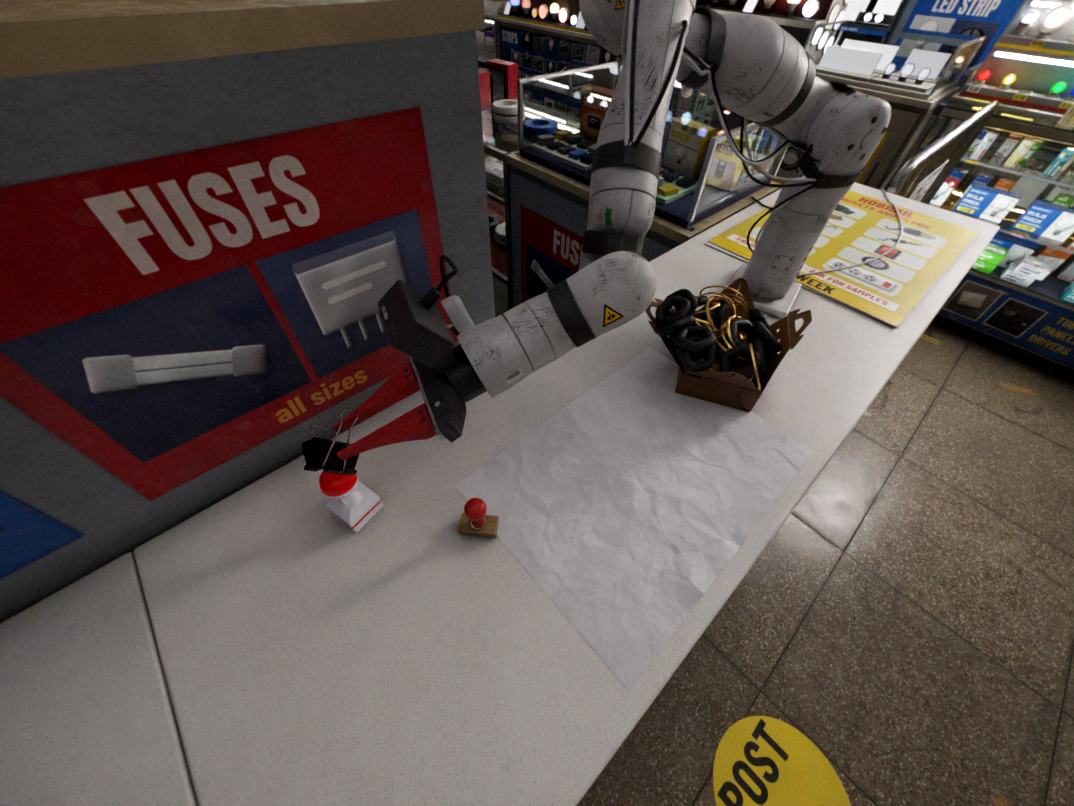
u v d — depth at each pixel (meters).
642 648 0.426
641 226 0.421
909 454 1.744
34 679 0.397
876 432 1.819
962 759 1.093
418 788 0.353
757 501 0.540
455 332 0.486
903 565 1.432
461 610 0.446
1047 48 1.779
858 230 1.044
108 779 0.352
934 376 2.064
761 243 0.774
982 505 1.593
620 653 0.422
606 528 0.511
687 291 0.646
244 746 0.368
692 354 0.609
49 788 0.348
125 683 0.396
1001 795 1.048
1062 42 1.746
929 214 1.131
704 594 0.462
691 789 1.043
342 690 0.397
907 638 1.281
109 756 0.362
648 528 0.512
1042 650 1.268
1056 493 1.635
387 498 0.531
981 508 1.584
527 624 0.438
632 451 0.588
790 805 1.027
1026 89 1.869
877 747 1.106
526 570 0.475
